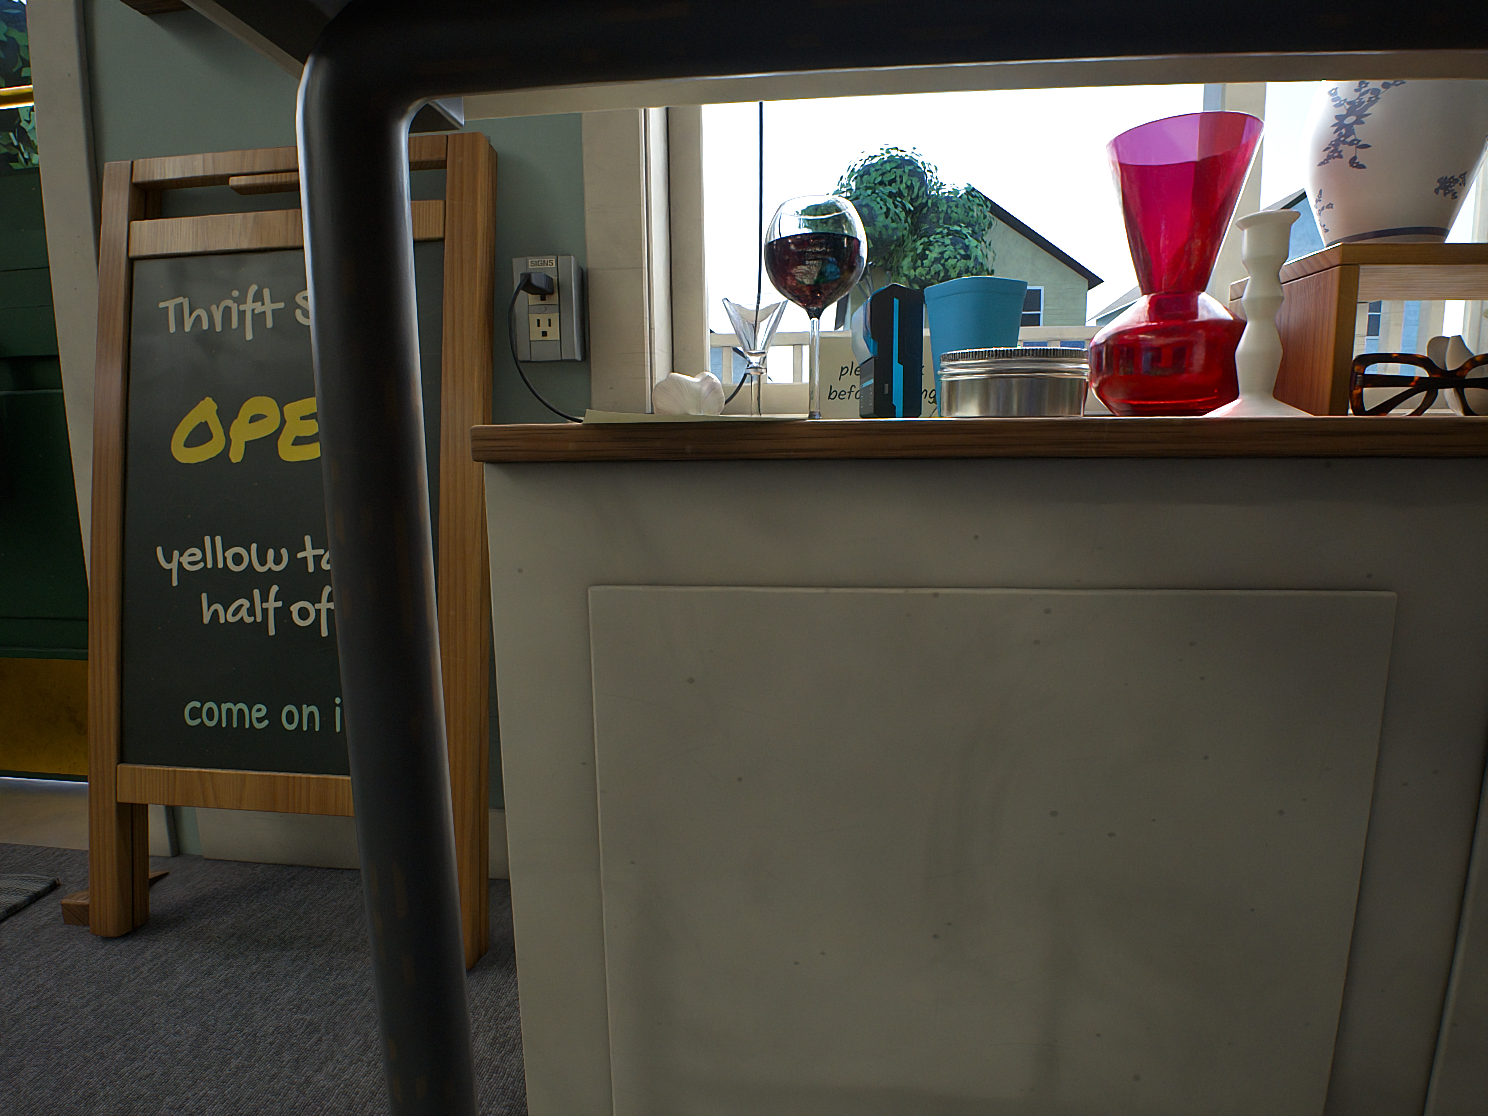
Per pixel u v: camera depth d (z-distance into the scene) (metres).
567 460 0.410
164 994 0.775
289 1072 0.679
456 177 0.826
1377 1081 0.428
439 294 0.832
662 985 0.459
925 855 0.429
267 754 0.844
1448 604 0.386
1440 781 0.400
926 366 0.783
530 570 0.435
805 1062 0.457
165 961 0.827
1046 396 0.415
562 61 0.169
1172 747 0.406
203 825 1.031
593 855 0.457
